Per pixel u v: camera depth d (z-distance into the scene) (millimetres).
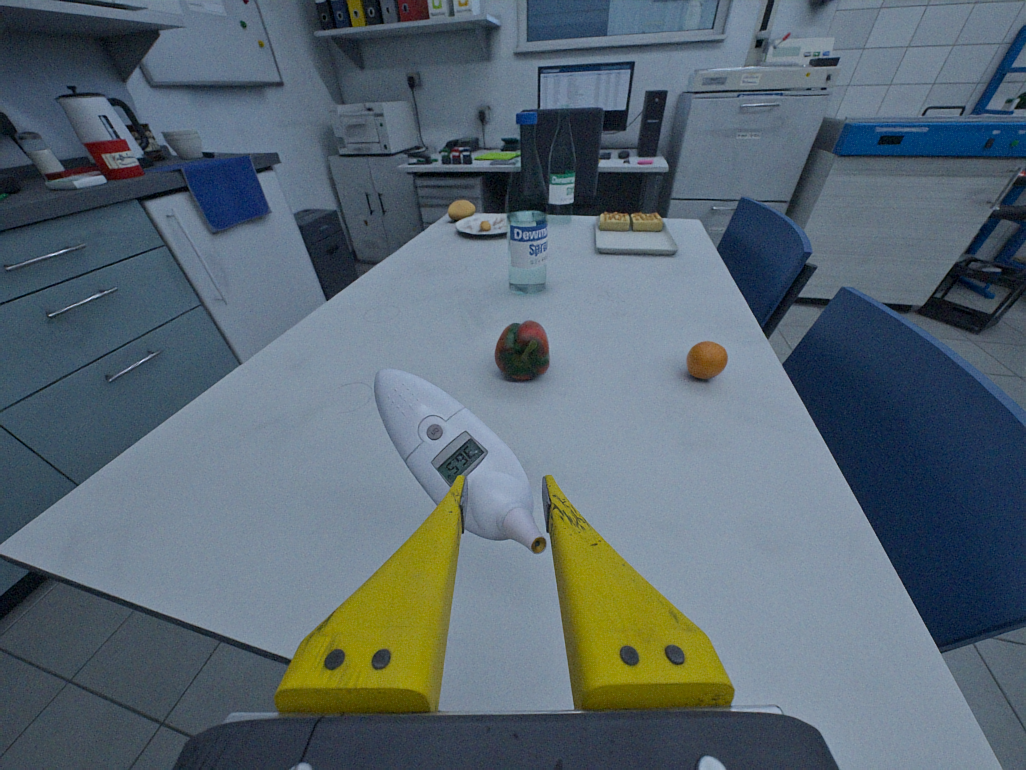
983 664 804
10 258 855
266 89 2034
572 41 2189
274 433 441
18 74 1174
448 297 717
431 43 2288
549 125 1721
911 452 379
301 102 2271
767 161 1848
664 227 979
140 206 1091
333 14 2106
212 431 447
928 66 1842
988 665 802
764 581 289
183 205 1202
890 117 1585
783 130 1759
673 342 563
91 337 1019
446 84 2404
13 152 1188
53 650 895
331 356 568
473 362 541
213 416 469
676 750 70
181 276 1226
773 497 347
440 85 2416
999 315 1801
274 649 266
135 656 881
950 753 210
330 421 453
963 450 330
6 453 887
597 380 497
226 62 1792
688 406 450
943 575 306
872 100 1969
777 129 1762
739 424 423
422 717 75
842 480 359
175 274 1208
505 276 787
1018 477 281
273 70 2041
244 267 1441
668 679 84
